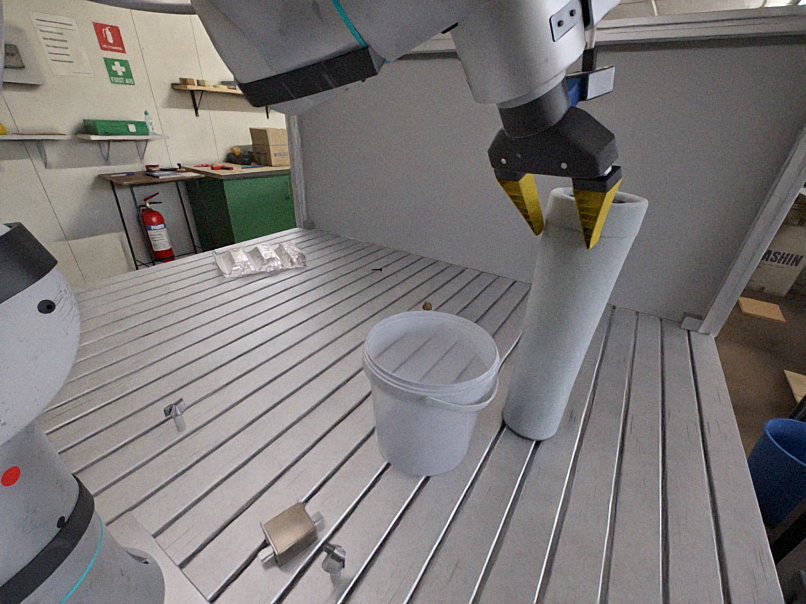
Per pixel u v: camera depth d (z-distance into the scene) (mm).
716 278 907
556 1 249
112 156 2477
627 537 462
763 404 1970
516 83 282
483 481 524
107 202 2535
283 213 3061
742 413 1899
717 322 910
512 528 465
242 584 397
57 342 180
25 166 2160
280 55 215
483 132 1072
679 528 475
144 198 2708
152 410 617
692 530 474
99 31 2232
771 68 724
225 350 780
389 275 1199
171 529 445
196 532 444
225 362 745
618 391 717
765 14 677
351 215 1484
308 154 1480
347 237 1539
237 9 196
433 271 1239
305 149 1479
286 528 424
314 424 606
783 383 2146
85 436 564
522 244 1142
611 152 315
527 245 1135
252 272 1149
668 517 489
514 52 267
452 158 1156
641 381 749
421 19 199
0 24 169
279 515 437
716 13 709
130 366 718
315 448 562
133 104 2480
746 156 792
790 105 730
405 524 464
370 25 199
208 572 406
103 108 2361
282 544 408
